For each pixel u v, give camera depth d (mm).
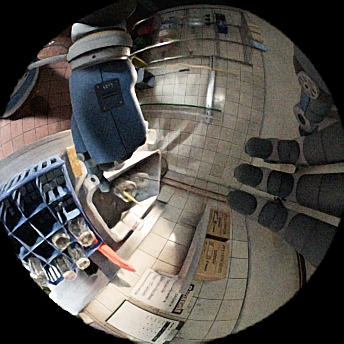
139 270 342
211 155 1131
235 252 439
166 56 763
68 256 140
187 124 1101
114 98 92
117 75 75
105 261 316
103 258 328
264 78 459
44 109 270
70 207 230
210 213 551
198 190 1081
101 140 108
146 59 852
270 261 263
